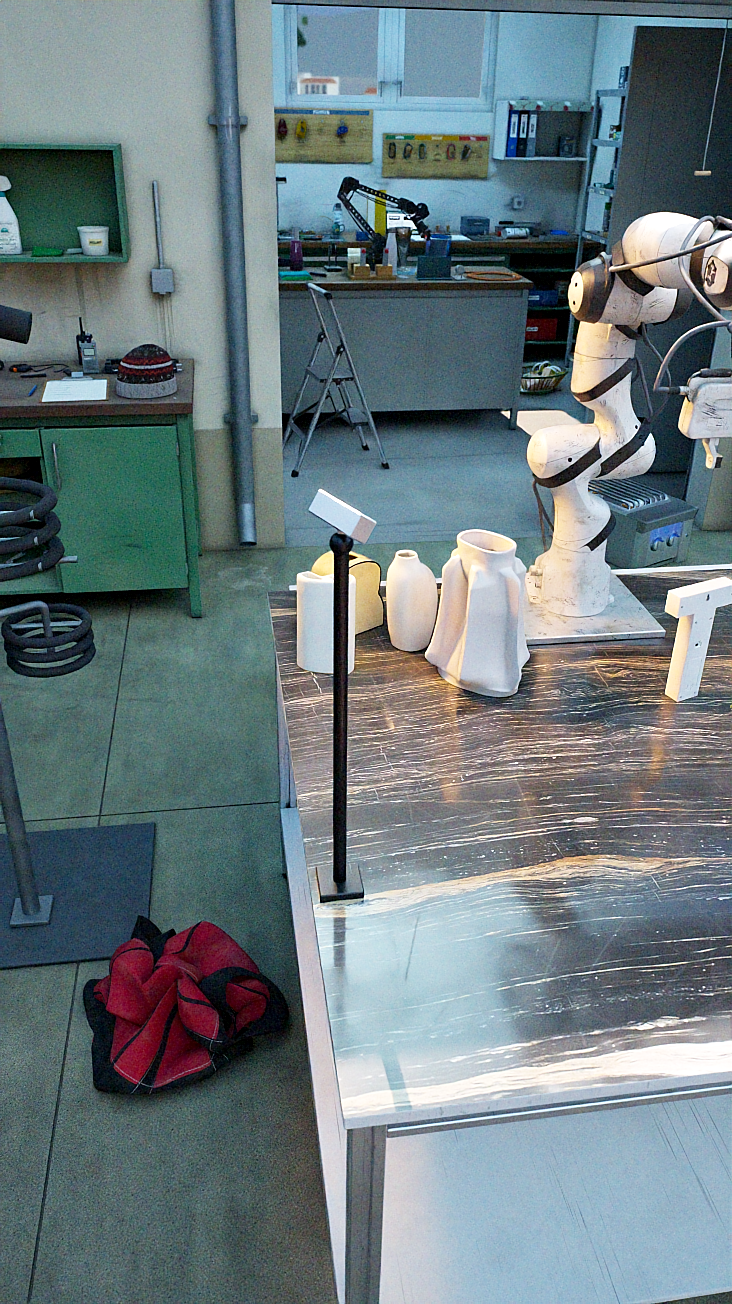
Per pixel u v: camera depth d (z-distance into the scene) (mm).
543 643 1957
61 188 3560
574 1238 1481
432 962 1219
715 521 4652
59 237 3636
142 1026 1941
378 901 1312
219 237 3746
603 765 1596
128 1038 1937
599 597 2043
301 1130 1883
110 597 3920
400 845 1413
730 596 1713
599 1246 1471
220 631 3680
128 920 2346
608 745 1647
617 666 1885
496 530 4622
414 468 5411
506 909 1303
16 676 3365
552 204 7843
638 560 4149
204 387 4010
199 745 3018
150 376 3343
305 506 4861
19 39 3355
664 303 1679
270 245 3786
